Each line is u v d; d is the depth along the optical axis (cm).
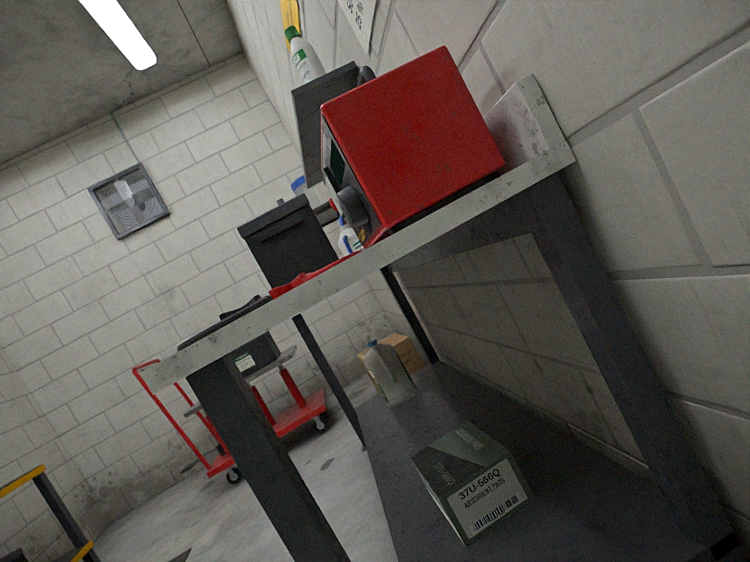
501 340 125.5
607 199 56.6
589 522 77.8
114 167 345.4
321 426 279.2
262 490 53.8
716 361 53.3
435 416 158.7
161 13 277.7
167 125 350.7
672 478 62.1
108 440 346.8
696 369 57.3
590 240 64.3
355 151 57.5
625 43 43.0
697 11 35.8
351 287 373.4
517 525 86.3
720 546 63.2
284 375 294.6
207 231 356.0
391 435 163.3
